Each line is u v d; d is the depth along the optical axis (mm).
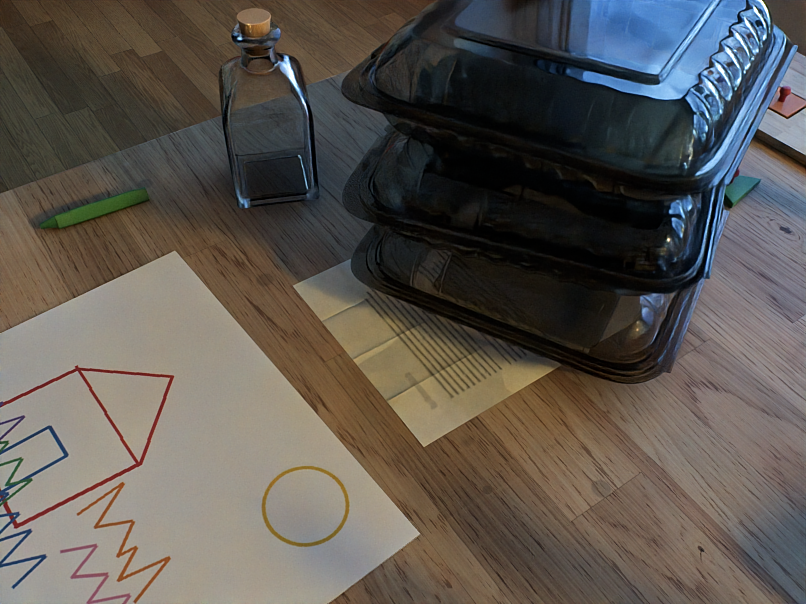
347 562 453
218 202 656
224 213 647
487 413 524
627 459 503
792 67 811
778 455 507
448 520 473
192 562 451
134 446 500
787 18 2053
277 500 478
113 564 449
